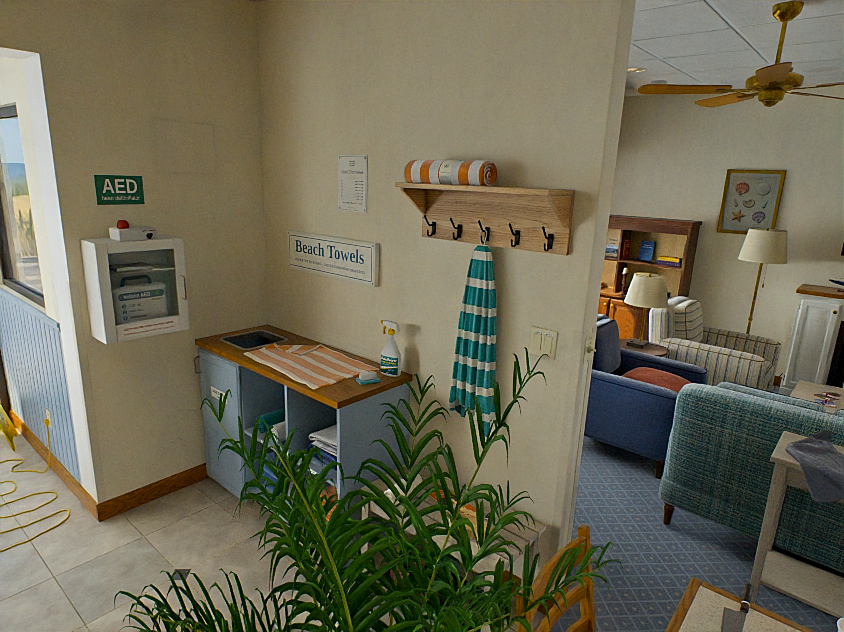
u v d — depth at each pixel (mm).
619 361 4034
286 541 1074
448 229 2355
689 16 2937
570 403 2126
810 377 4732
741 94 3003
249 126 3105
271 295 3385
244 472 2992
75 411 2860
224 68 2931
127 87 2594
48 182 2519
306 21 2755
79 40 2413
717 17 2936
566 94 1930
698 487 2837
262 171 3223
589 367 2153
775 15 2715
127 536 2775
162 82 2708
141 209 2749
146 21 2601
